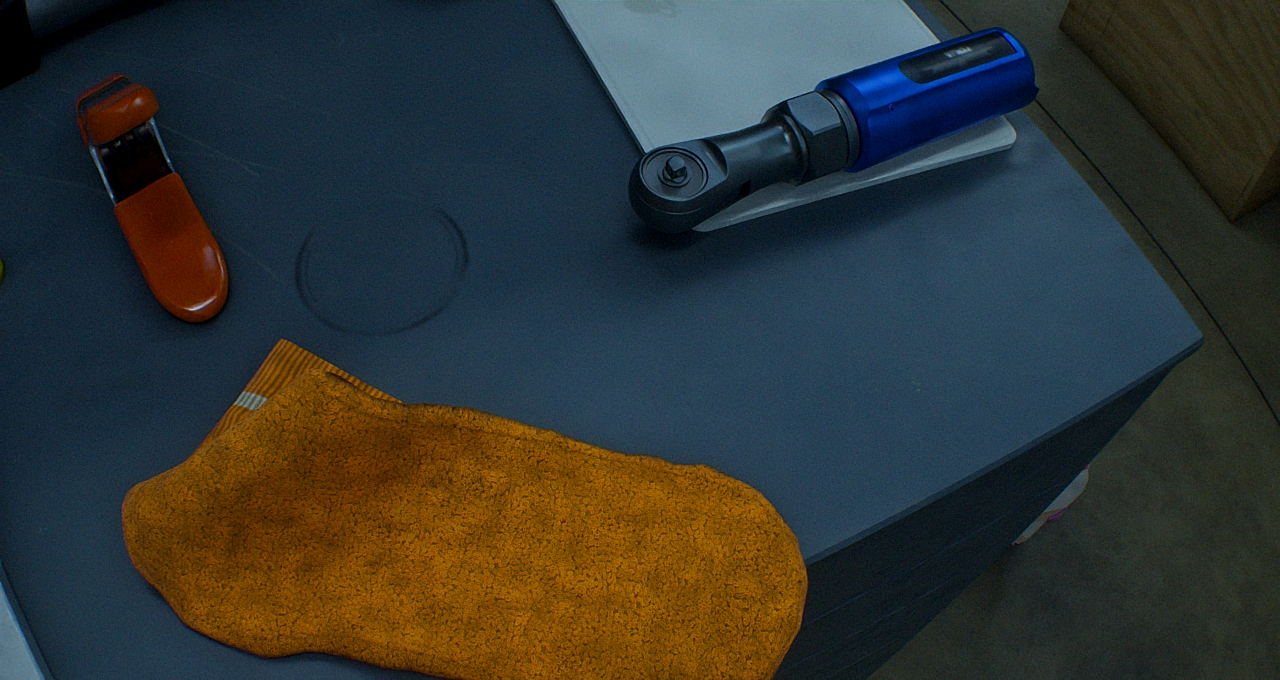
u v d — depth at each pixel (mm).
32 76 452
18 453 332
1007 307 405
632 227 413
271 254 394
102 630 299
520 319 384
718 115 449
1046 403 379
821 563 345
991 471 365
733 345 384
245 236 398
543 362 374
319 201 411
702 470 344
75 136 427
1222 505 1342
